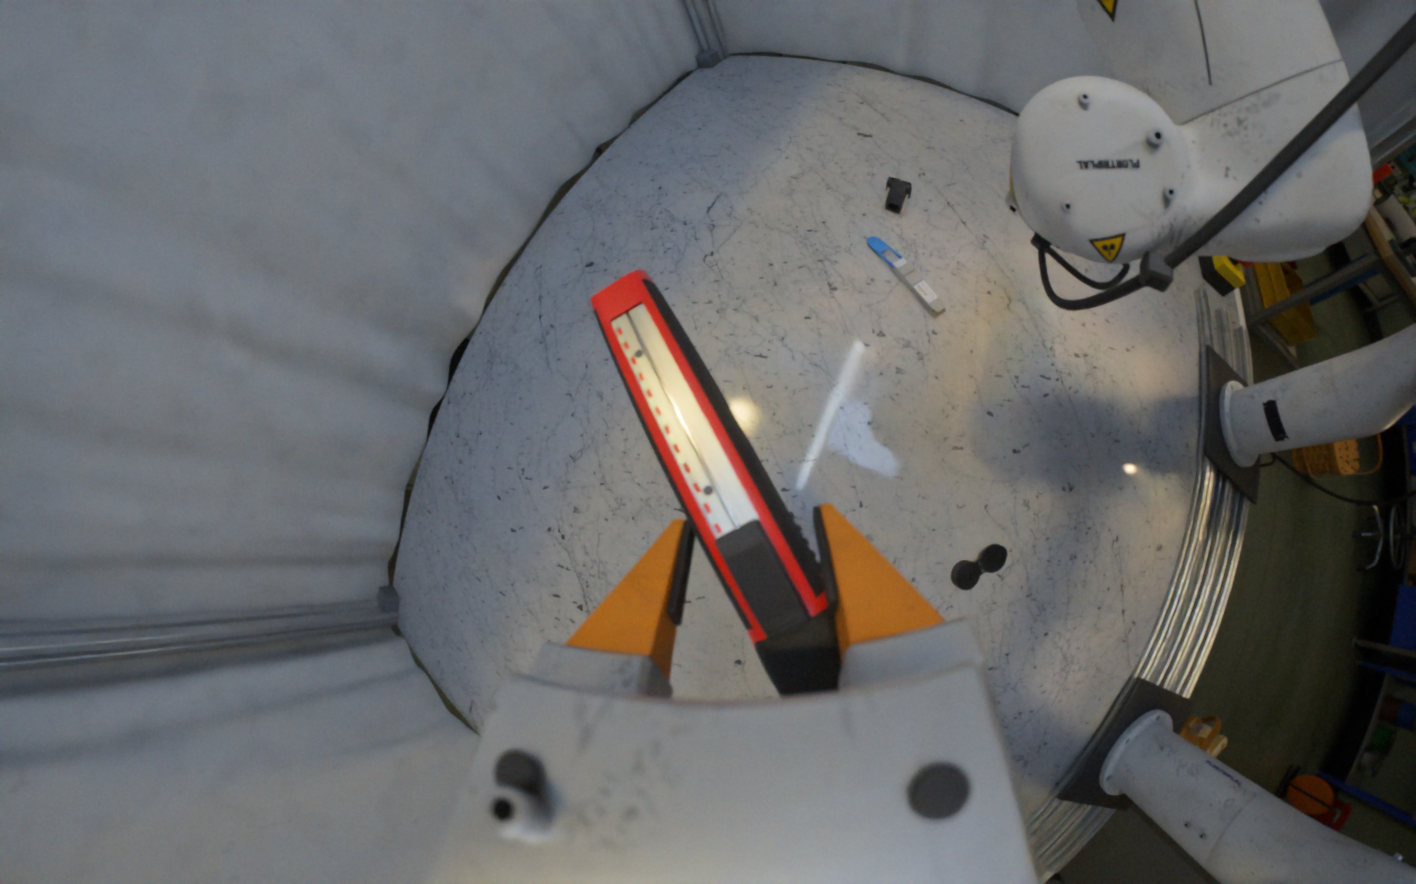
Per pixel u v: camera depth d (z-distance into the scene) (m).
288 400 0.232
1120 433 0.224
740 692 0.295
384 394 0.390
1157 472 0.194
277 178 0.119
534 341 0.442
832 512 0.093
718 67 0.510
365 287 0.293
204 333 0.104
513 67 0.276
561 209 0.495
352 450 0.350
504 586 0.387
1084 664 0.185
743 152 0.423
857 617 0.061
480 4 0.171
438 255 0.381
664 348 0.107
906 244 0.337
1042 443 0.260
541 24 0.247
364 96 0.149
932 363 0.309
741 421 0.349
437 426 0.477
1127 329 0.232
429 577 0.432
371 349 0.339
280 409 0.221
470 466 0.436
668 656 0.071
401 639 0.429
